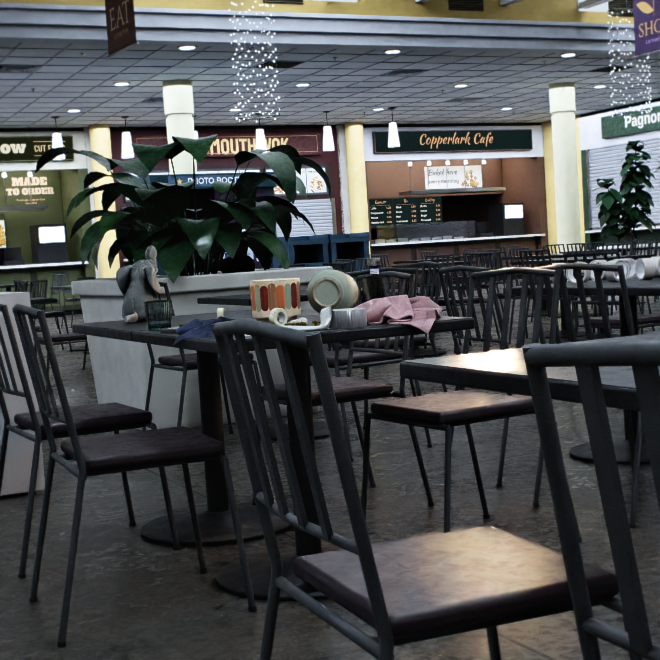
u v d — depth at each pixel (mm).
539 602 1651
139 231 6796
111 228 7178
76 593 3446
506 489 4514
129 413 3865
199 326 3243
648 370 974
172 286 6497
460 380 1974
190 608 3228
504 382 1857
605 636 1144
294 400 1568
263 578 3380
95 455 3052
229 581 3408
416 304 3323
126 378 6795
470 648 2771
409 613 1584
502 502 4294
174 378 6595
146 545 3978
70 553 2974
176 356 6048
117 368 6937
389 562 1838
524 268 3781
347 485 1502
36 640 3032
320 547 3489
